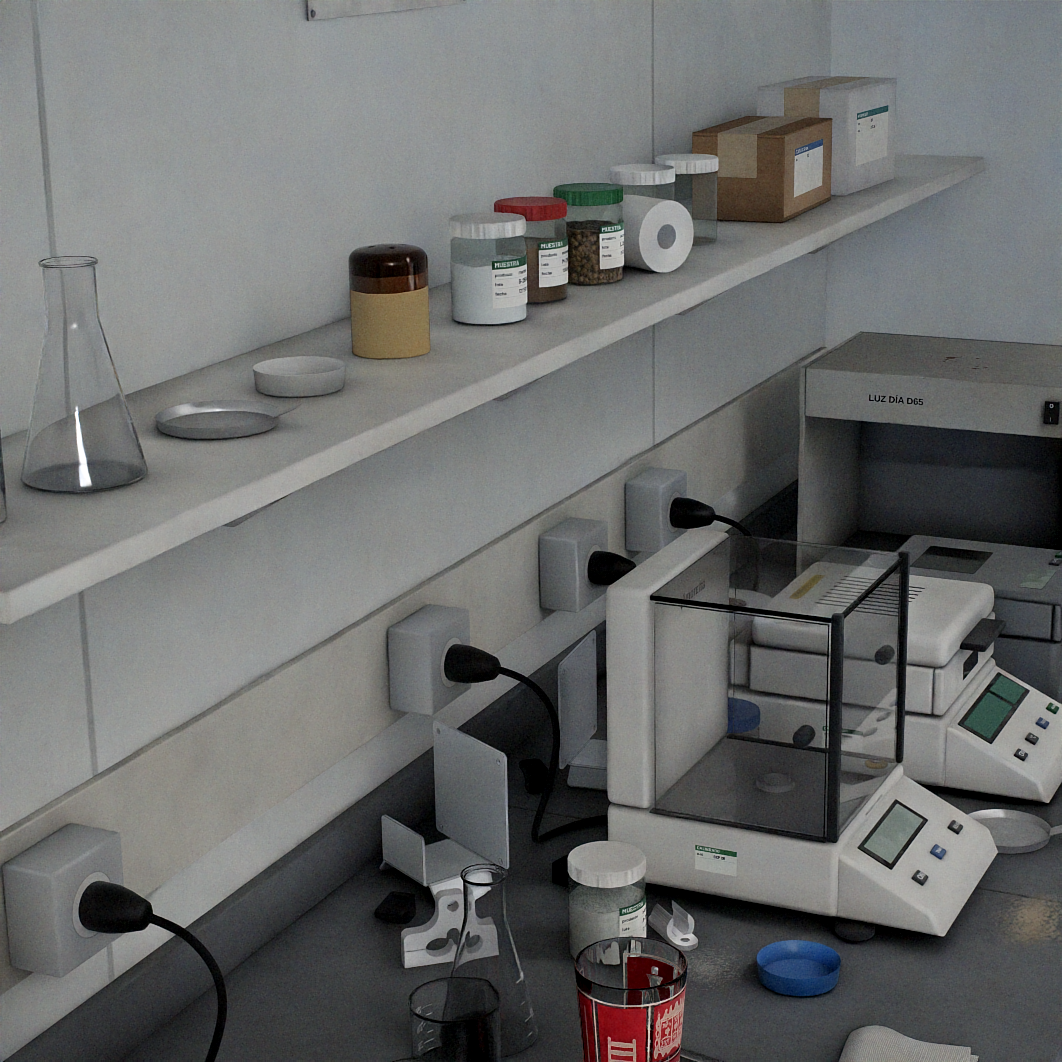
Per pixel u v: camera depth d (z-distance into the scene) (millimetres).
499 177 2256
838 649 1884
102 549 1296
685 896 2039
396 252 1794
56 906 1594
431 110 2109
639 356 2648
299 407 1646
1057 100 3064
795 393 3158
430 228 2133
